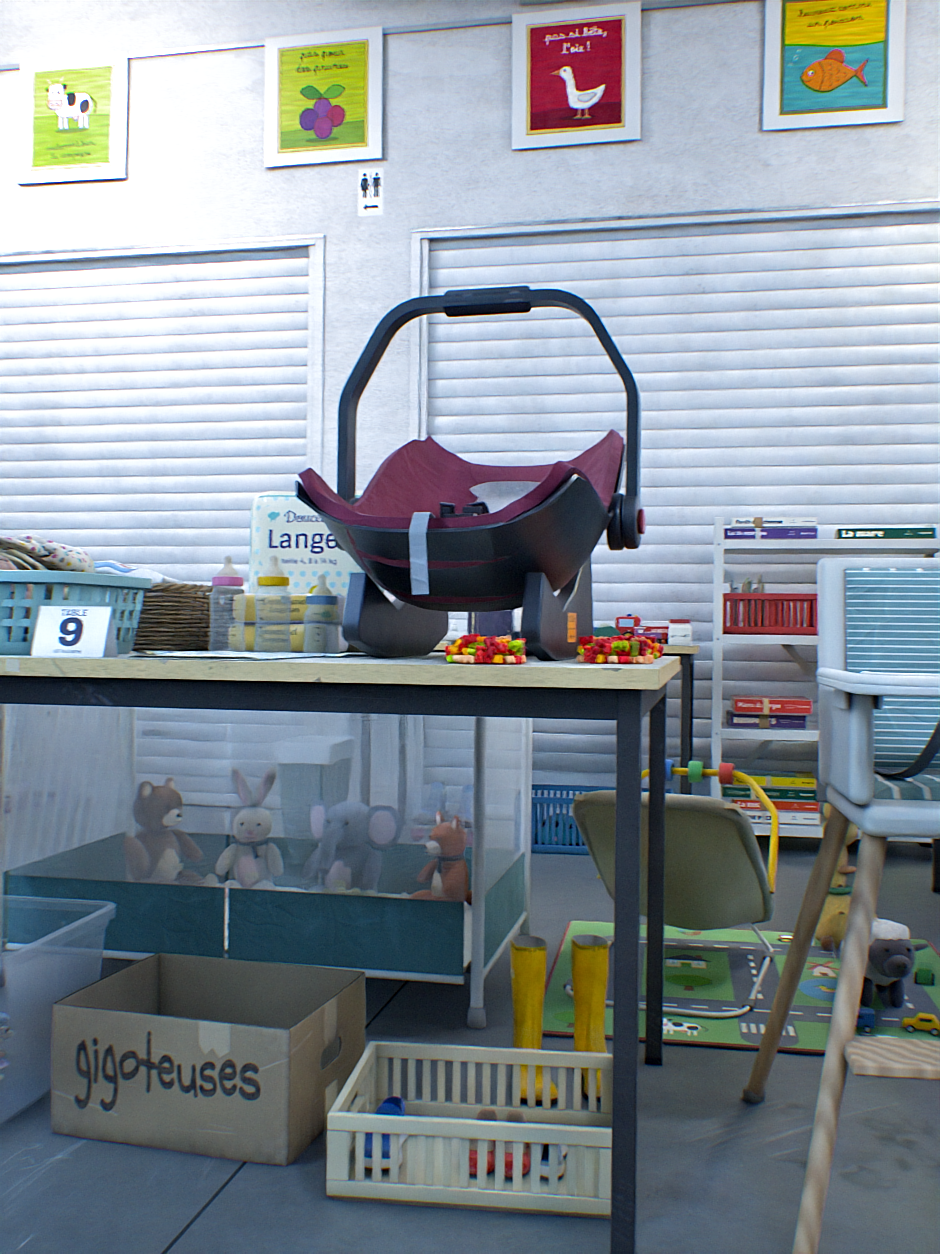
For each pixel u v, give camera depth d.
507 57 4.942
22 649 1.706
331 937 2.447
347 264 5.081
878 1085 2.098
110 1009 2.012
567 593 1.903
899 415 4.648
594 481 2.006
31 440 5.424
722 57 4.762
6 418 5.446
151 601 2.077
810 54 4.672
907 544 4.195
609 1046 2.279
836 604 1.890
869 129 4.645
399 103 5.036
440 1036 2.324
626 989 1.474
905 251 4.645
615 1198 1.475
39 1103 1.975
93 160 5.305
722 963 2.832
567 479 1.592
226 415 5.227
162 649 2.096
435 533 1.609
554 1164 1.613
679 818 2.505
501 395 4.985
